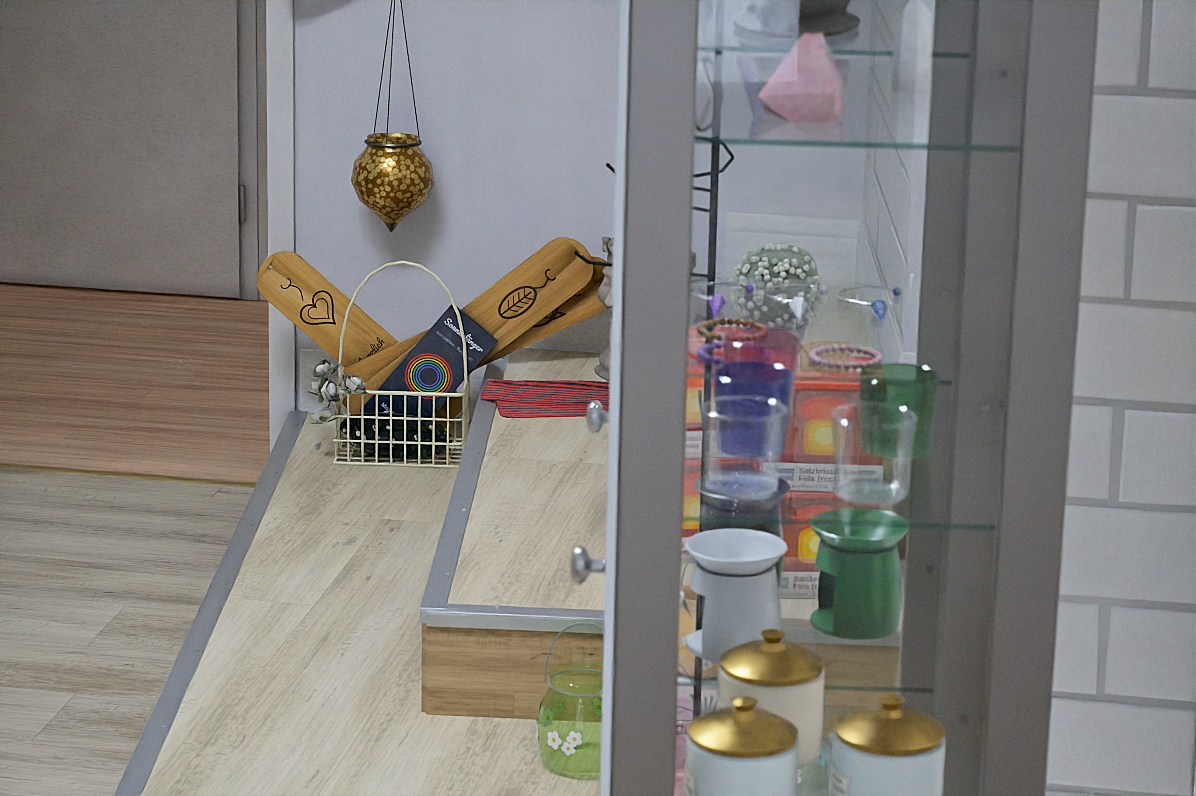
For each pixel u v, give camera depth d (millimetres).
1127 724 3639
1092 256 3491
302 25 5664
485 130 5656
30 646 5074
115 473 5982
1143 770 3651
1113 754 3652
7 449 6126
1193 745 3632
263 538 5145
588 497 4886
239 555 5052
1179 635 3597
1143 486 3555
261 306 7263
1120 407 3537
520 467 5031
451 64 5633
